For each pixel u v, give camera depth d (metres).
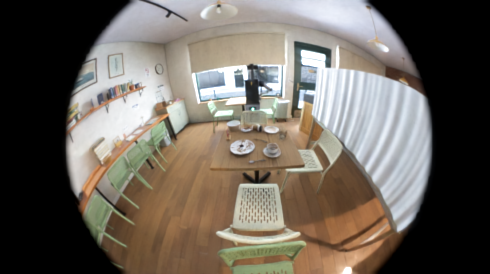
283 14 1.341
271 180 1.498
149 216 0.928
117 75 0.894
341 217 0.858
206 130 2.931
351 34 1.183
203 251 0.721
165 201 1.181
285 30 1.914
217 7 0.558
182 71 2.542
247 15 1.475
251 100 1.827
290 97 2.993
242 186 0.956
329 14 0.837
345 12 0.522
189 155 2.053
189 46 2.114
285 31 1.932
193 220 1.016
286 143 0.962
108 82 0.737
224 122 3.298
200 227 0.953
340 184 1.250
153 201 1.141
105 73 0.584
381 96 0.381
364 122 0.611
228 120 3.409
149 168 1.715
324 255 0.562
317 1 0.591
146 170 1.662
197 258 0.641
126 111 1.360
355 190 1.091
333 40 1.820
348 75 0.680
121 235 0.472
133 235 0.592
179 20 1.101
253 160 0.810
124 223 0.663
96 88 0.490
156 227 0.830
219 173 1.655
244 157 0.843
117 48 0.583
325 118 1.234
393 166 0.309
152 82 1.988
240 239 0.365
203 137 2.619
